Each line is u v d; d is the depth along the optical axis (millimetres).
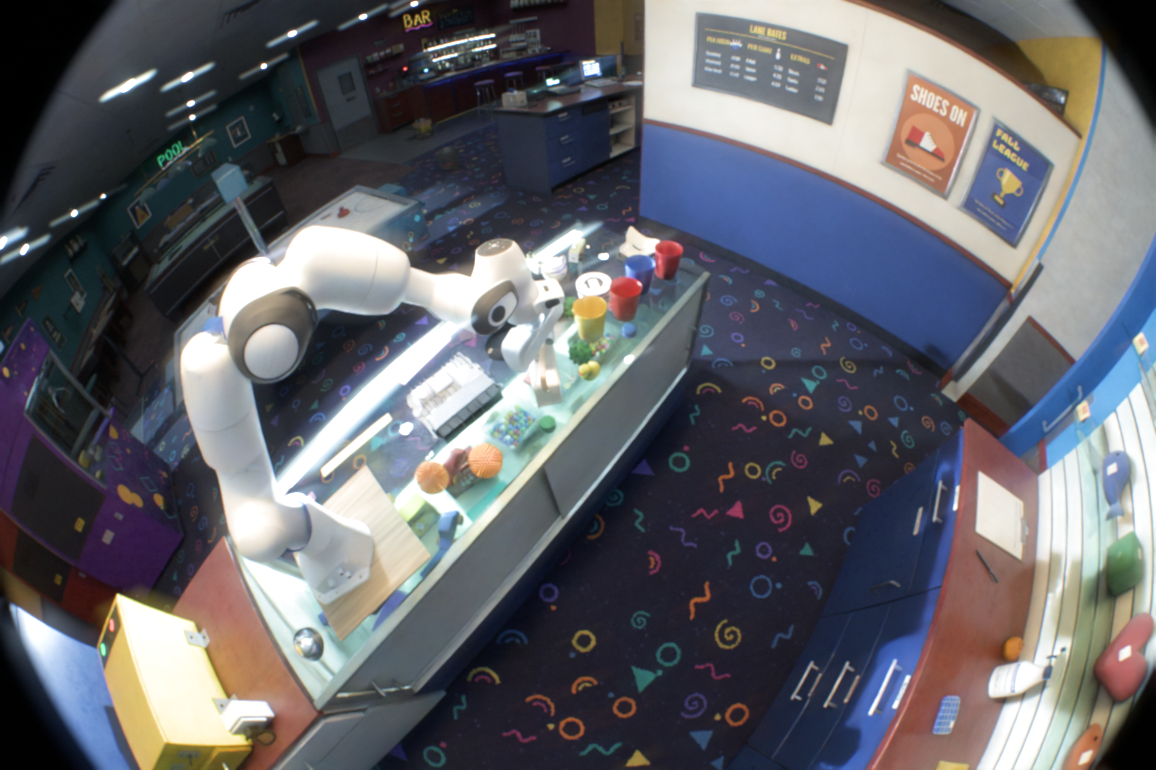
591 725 1169
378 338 2443
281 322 314
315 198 4469
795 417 1960
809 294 2498
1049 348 1145
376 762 912
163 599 1200
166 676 294
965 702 408
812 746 666
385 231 1897
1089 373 533
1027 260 1110
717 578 1511
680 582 1514
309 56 3939
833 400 2012
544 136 2953
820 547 1540
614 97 3588
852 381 2086
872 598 970
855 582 1165
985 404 1746
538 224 3172
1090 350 509
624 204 3341
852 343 2271
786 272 2517
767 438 1896
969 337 1722
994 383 1616
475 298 628
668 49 1787
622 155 4085
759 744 914
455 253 2984
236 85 3848
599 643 1378
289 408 2122
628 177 3729
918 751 379
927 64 890
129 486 1103
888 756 401
